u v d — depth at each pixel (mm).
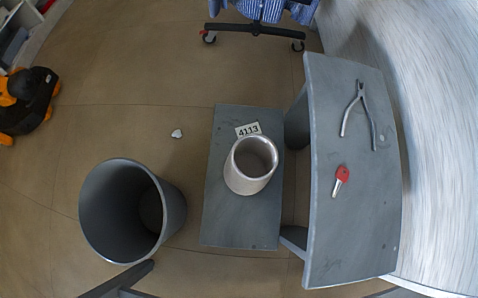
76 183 765
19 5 652
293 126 560
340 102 282
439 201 197
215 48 934
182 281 646
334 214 236
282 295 614
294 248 337
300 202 716
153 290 634
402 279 231
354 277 206
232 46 934
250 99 843
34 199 743
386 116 274
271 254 667
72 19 1171
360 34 479
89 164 788
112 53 972
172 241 693
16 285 564
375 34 398
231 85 866
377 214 230
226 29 824
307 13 511
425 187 243
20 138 858
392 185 240
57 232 696
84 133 834
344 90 289
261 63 898
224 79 877
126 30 1025
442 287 113
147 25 1022
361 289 583
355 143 263
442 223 175
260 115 550
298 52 916
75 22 1145
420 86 260
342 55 624
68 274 636
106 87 902
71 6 1269
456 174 162
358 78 296
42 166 795
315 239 229
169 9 1059
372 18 393
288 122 537
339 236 227
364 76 297
